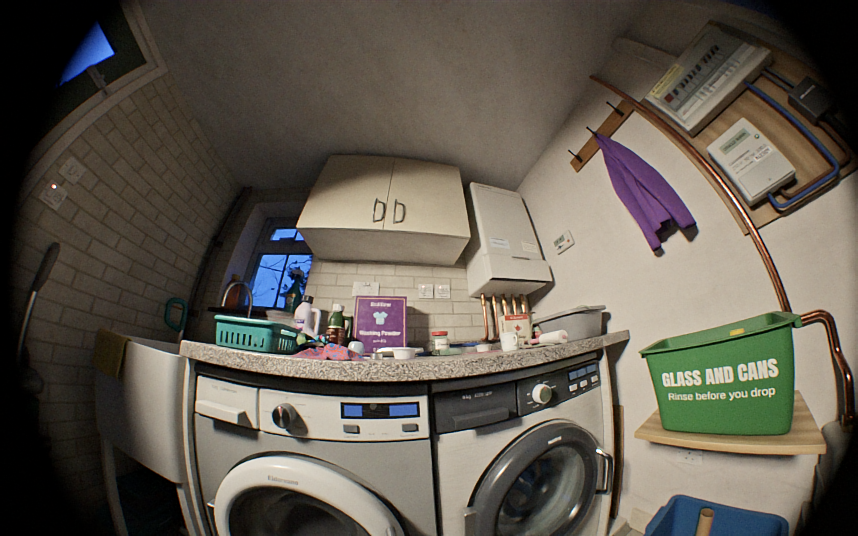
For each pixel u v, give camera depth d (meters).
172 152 0.319
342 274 0.964
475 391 0.384
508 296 1.139
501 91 0.656
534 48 0.434
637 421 0.417
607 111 0.503
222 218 0.811
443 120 0.820
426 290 1.043
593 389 0.462
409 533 0.215
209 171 0.604
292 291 0.871
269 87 0.449
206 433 0.175
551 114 0.737
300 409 0.272
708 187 0.231
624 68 0.337
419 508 0.248
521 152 1.006
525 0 0.249
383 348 0.730
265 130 0.643
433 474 0.315
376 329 0.776
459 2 0.287
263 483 0.161
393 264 1.061
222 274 0.743
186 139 0.369
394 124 0.819
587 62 0.428
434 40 0.437
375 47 0.436
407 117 0.789
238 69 0.300
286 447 0.235
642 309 0.490
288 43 0.308
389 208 0.824
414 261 1.075
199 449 0.151
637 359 0.483
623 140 0.481
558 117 0.745
